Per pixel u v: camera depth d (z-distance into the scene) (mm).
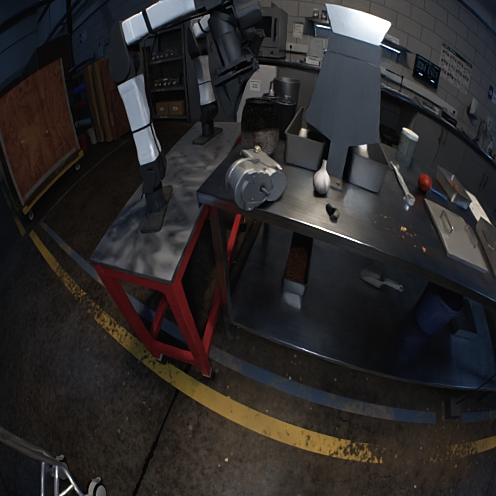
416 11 1346
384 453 691
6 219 1727
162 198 595
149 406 825
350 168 567
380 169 525
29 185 1486
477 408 654
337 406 871
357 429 791
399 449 685
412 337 865
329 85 451
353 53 382
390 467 639
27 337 833
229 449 753
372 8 1647
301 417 849
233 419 838
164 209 604
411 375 745
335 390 922
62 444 547
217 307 962
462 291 373
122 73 337
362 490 600
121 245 521
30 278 1150
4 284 1024
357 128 485
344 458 712
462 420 655
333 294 1035
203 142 920
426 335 862
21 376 646
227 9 319
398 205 547
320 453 739
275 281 1076
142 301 1184
